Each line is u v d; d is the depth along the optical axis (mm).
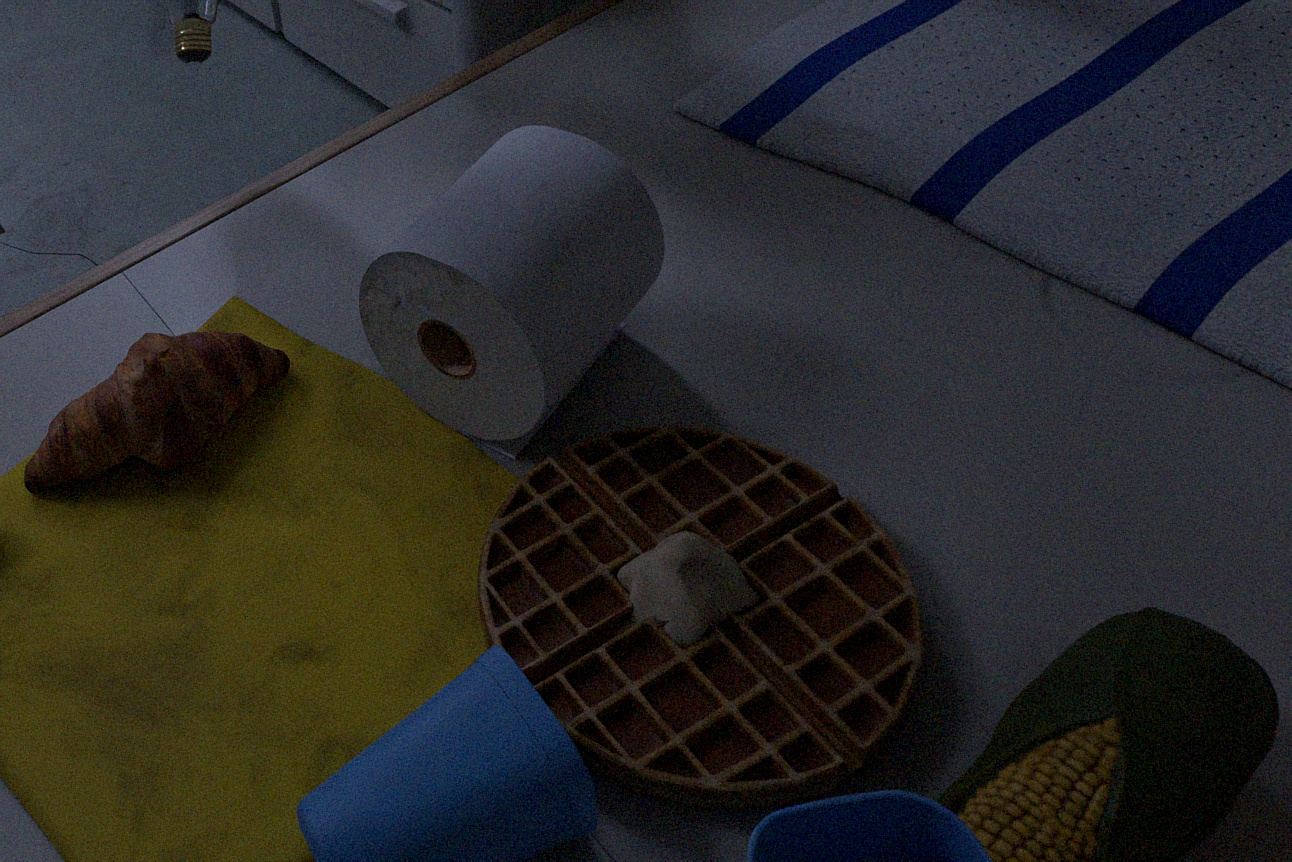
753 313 596
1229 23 671
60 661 534
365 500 563
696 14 808
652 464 526
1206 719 358
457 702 415
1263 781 393
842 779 415
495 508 542
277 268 708
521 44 829
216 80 2683
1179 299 537
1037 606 453
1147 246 564
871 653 442
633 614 473
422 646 498
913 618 443
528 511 518
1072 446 500
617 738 440
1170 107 632
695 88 746
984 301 568
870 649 443
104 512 594
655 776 422
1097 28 695
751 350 579
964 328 559
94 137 2620
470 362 557
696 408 560
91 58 2899
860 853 341
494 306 503
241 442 609
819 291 597
